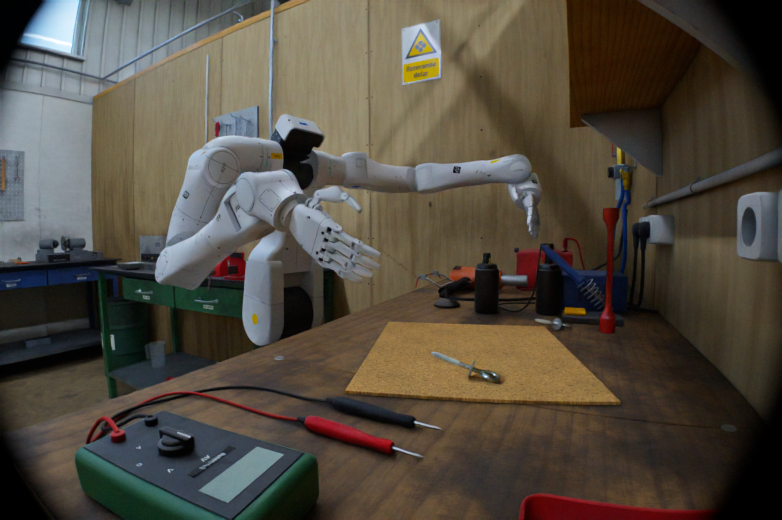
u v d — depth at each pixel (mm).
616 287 818
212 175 840
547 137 1562
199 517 187
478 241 1728
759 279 366
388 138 1912
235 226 701
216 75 2497
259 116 2321
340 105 2035
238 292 1614
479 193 1713
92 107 3420
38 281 2571
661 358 529
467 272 1224
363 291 2037
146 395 425
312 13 2090
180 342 2856
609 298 684
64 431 324
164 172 2832
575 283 852
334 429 340
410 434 351
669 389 418
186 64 2654
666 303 794
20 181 2870
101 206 3374
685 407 368
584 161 1500
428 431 356
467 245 1753
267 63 2269
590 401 395
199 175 835
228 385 467
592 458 296
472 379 473
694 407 365
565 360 533
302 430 359
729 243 459
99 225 3412
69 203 3289
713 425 322
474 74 1688
